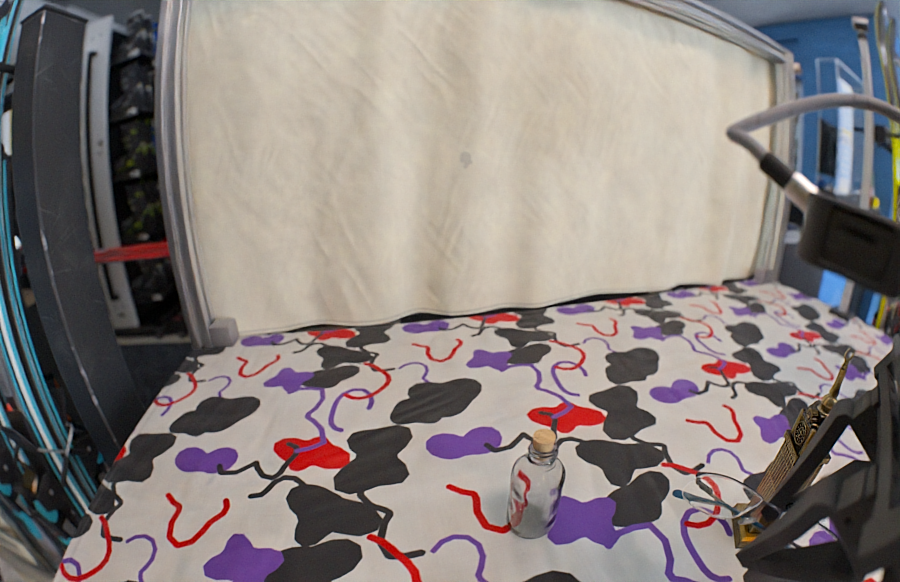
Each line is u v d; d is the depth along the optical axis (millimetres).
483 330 599
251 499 265
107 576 137
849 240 78
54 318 278
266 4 421
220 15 413
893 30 387
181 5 346
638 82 611
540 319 634
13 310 243
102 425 334
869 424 93
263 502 264
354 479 304
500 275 666
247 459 312
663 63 605
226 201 505
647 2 516
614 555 218
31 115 200
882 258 67
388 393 438
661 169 674
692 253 768
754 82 665
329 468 315
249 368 475
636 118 635
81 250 327
